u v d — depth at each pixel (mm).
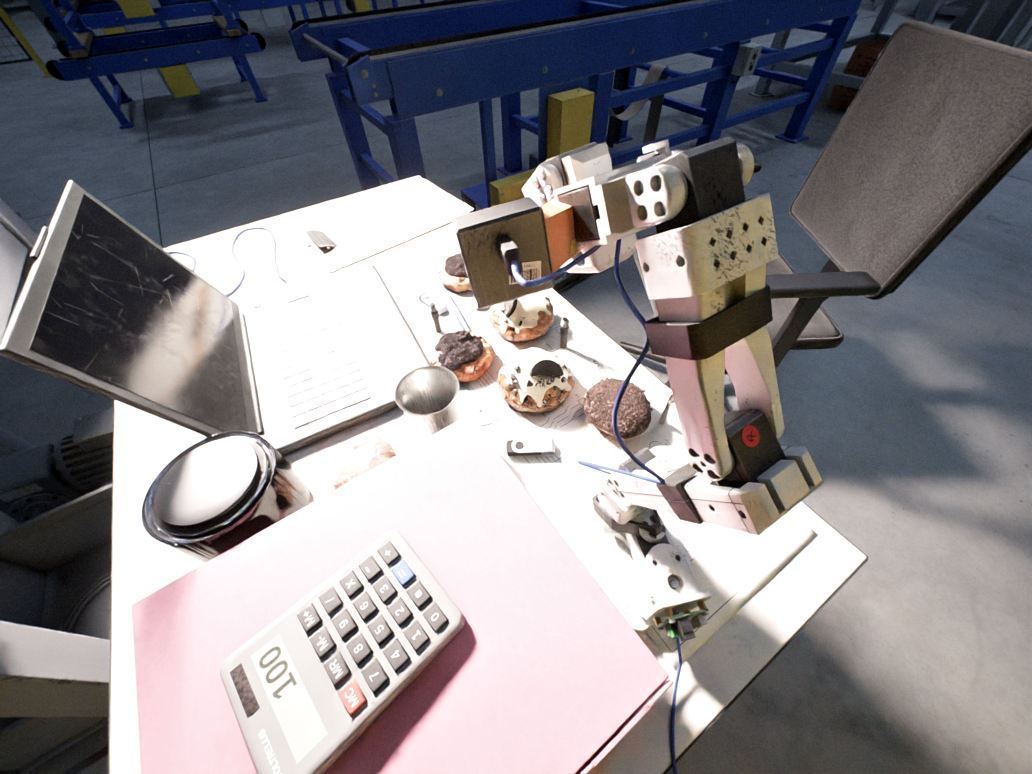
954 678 908
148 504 371
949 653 937
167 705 280
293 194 2584
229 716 275
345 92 1864
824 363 1524
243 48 3611
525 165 2762
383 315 633
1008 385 1431
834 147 1005
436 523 357
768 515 193
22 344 302
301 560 340
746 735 857
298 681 272
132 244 502
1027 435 1299
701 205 163
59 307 350
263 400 530
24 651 434
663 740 316
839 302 1746
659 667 285
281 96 3995
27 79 4763
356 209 888
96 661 505
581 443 491
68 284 375
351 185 2643
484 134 1652
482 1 2004
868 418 1360
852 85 3019
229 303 633
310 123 3452
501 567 331
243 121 3540
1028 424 1325
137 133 3424
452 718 271
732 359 212
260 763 245
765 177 2534
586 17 1588
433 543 346
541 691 279
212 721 274
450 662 291
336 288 683
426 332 629
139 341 410
